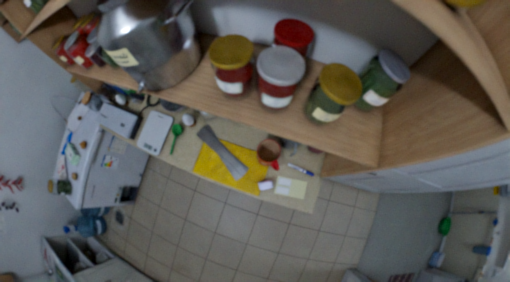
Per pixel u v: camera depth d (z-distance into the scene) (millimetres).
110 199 1134
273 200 760
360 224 1526
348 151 375
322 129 388
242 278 1382
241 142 829
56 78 718
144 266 1352
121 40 216
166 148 816
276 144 716
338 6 261
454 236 1132
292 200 761
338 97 261
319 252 1459
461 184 491
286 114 396
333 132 386
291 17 335
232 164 794
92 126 895
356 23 279
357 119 396
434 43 200
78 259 852
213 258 1438
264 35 419
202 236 1498
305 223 1546
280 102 334
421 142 233
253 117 393
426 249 1346
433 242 1361
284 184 778
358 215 1554
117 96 776
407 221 1498
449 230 1264
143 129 822
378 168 362
